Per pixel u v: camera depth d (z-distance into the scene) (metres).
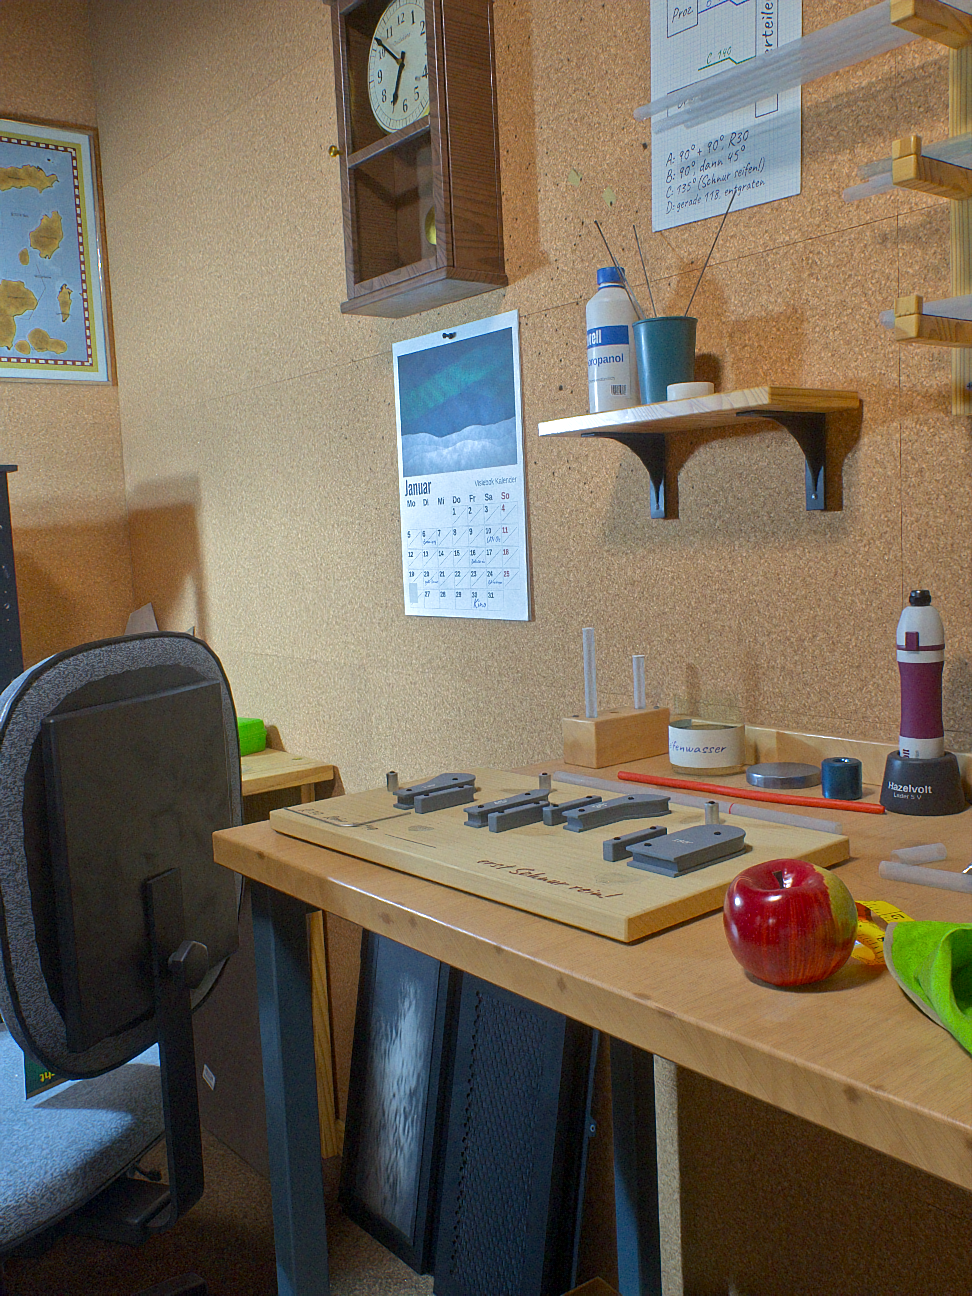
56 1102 1.437
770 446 1.281
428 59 1.524
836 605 1.235
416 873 0.940
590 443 1.500
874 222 1.157
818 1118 0.591
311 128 1.943
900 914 0.773
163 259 2.436
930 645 1.061
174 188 2.364
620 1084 1.458
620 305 1.328
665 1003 0.676
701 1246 1.485
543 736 1.630
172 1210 1.310
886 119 1.136
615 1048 1.459
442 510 1.755
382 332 1.840
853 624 1.221
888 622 1.189
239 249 2.177
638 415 1.226
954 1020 0.590
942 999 0.602
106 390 2.679
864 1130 0.570
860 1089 0.569
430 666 1.827
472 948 0.811
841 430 1.210
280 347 2.094
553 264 1.521
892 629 1.186
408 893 0.907
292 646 2.167
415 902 0.884
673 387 1.215
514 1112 1.661
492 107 1.571
